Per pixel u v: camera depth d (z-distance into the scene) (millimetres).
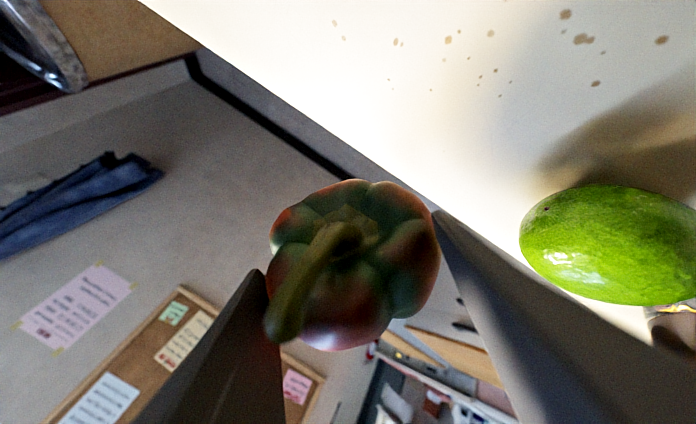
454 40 86
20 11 294
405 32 92
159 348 806
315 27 109
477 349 814
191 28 151
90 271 848
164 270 930
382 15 92
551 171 105
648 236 69
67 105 1025
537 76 82
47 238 806
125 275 879
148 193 1051
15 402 655
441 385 1642
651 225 69
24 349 707
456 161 127
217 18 134
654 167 85
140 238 955
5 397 653
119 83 1148
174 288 913
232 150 1323
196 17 142
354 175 1530
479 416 1678
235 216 1141
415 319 1109
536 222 97
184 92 1404
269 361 66
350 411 3268
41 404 669
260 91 1360
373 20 95
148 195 1047
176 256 969
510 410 1205
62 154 1005
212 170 1218
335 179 1492
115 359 756
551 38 74
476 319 52
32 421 650
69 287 808
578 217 83
